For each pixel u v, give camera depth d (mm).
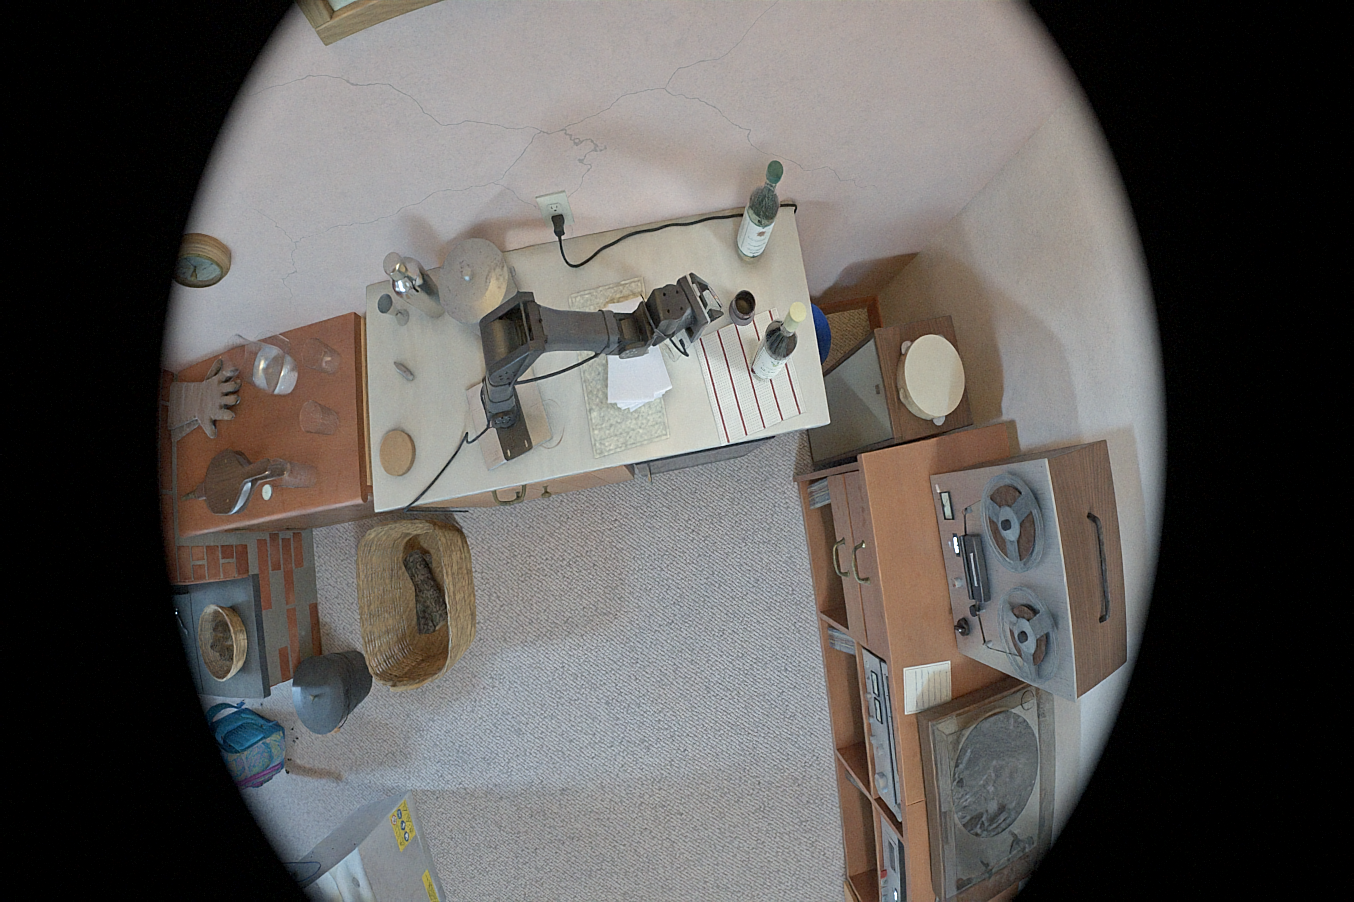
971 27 720
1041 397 1152
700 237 1190
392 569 1886
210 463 1198
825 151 1036
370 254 1058
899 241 1534
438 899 1751
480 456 1129
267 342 1273
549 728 1894
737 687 1915
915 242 1557
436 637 1926
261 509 1220
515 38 650
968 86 868
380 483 1121
